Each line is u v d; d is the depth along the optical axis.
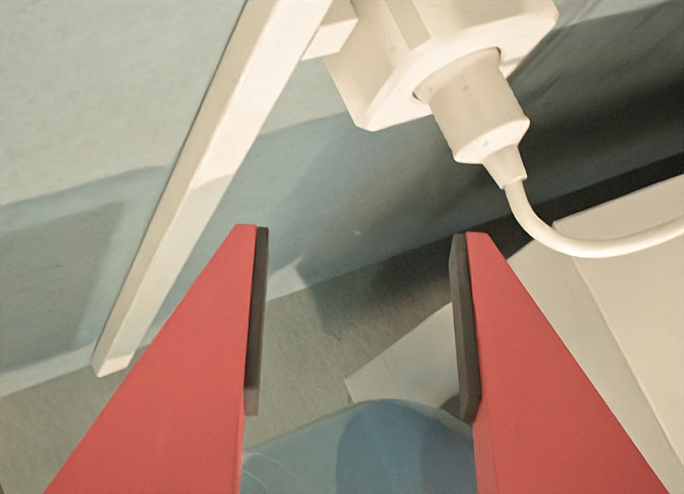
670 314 0.499
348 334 0.905
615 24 0.589
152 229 0.553
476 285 0.162
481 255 0.166
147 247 0.571
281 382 0.868
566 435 0.142
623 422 0.499
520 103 0.656
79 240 0.534
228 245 0.165
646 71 0.721
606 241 0.400
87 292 0.628
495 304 0.159
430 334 0.636
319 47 0.398
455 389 0.630
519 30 0.391
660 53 0.692
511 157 0.395
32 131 0.395
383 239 0.862
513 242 1.000
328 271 0.886
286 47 0.384
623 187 1.072
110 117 0.413
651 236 0.407
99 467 0.135
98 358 0.771
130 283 0.626
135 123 0.429
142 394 0.143
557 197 1.038
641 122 0.876
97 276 0.607
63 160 0.432
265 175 0.568
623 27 0.601
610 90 0.726
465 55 0.393
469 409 0.151
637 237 0.405
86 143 0.426
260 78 0.401
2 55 0.335
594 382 0.509
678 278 0.509
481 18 0.378
